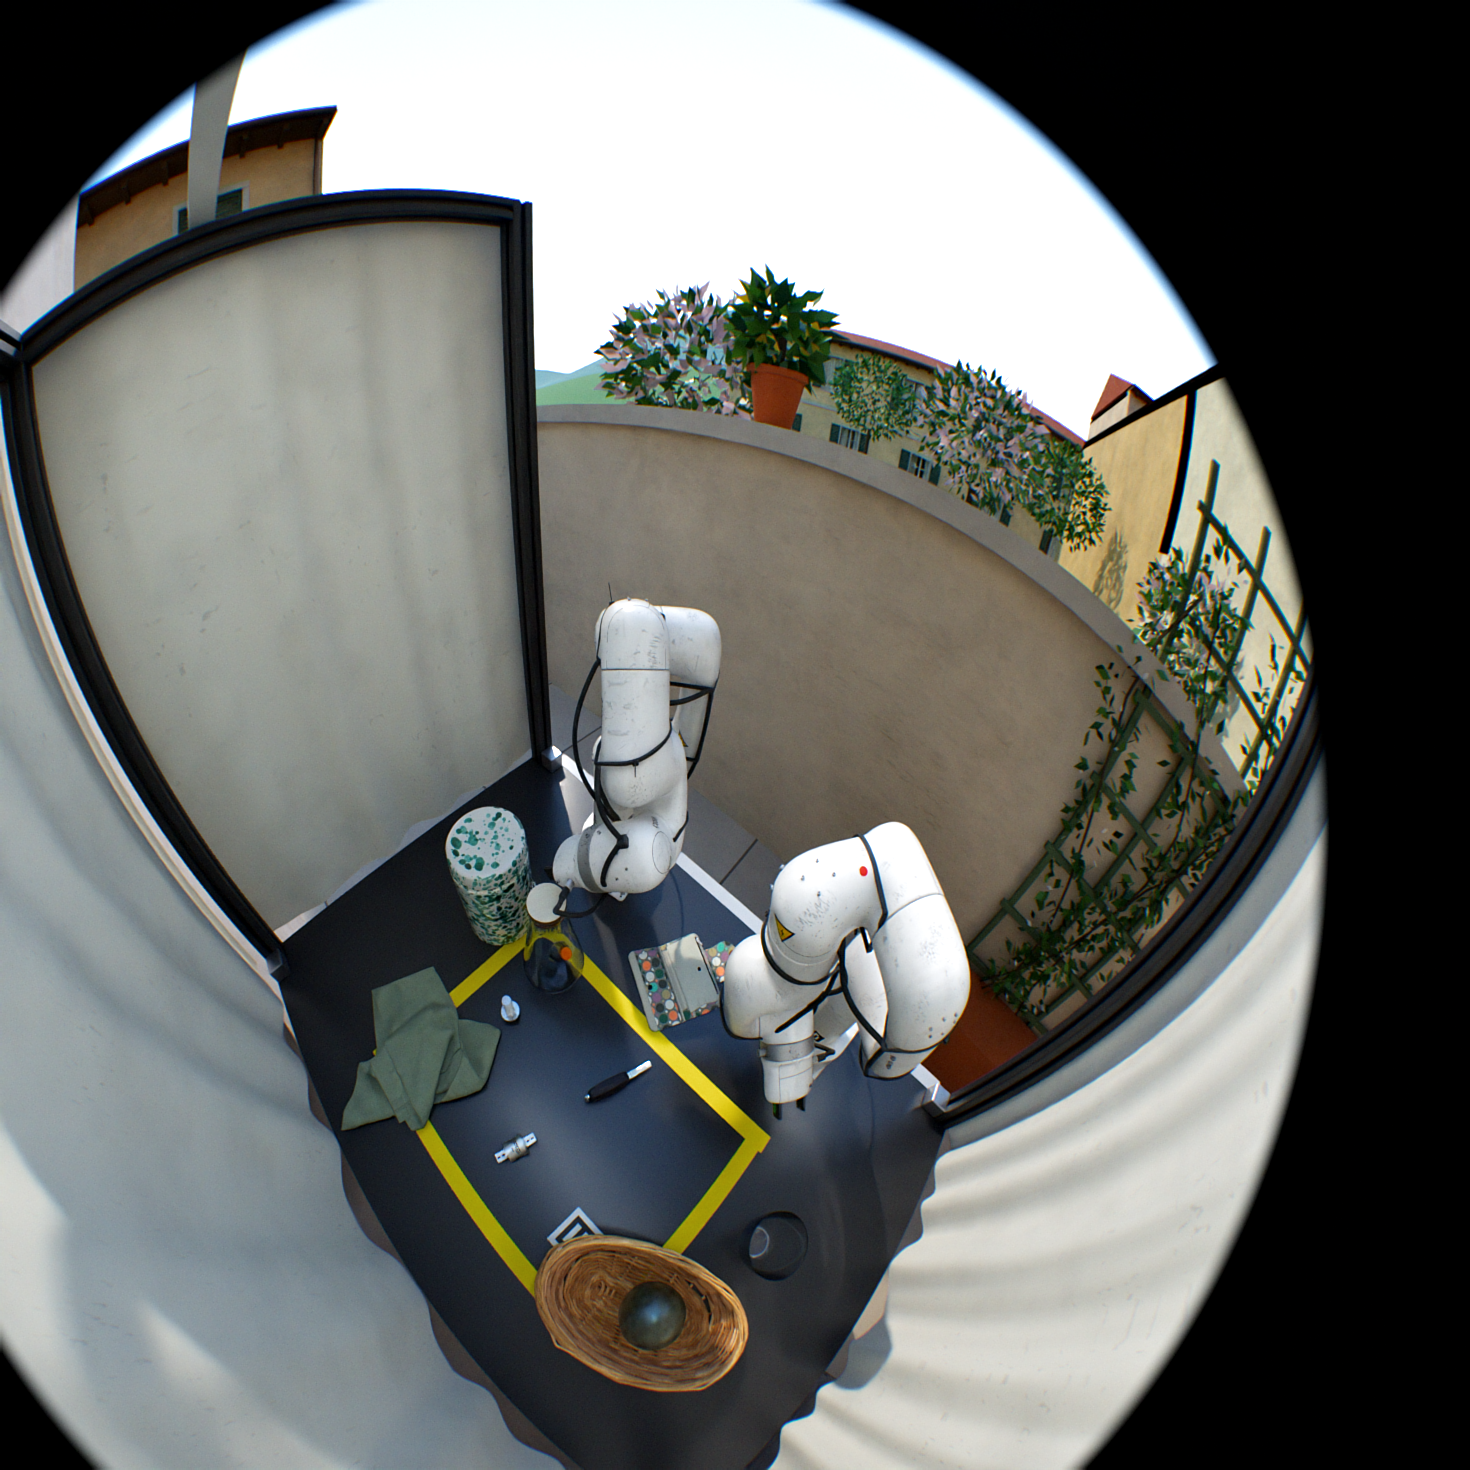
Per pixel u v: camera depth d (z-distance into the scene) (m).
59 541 0.160
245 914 0.610
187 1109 0.244
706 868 1.753
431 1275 0.421
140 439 0.206
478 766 0.975
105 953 0.222
